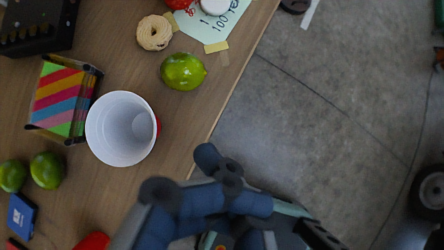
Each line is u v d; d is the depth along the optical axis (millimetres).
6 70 231
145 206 59
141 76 277
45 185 216
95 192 278
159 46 268
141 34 256
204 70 253
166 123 289
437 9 1250
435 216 957
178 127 292
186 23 280
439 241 948
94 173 276
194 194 73
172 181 73
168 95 286
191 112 293
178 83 240
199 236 917
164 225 57
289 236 828
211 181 83
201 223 91
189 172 299
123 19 265
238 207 86
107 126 208
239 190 87
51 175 221
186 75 234
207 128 299
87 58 261
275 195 980
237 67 299
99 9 256
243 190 88
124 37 268
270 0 298
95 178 277
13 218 235
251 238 79
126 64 272
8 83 235
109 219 284
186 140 295
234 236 93
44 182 214
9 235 248
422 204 1116
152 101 283
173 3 253
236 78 300
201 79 252
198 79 247
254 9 295
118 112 221
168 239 57
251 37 298
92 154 274
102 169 278
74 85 218
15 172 214
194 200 72
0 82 230
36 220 260
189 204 70
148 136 284
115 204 284
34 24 195
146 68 278
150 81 280
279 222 813
